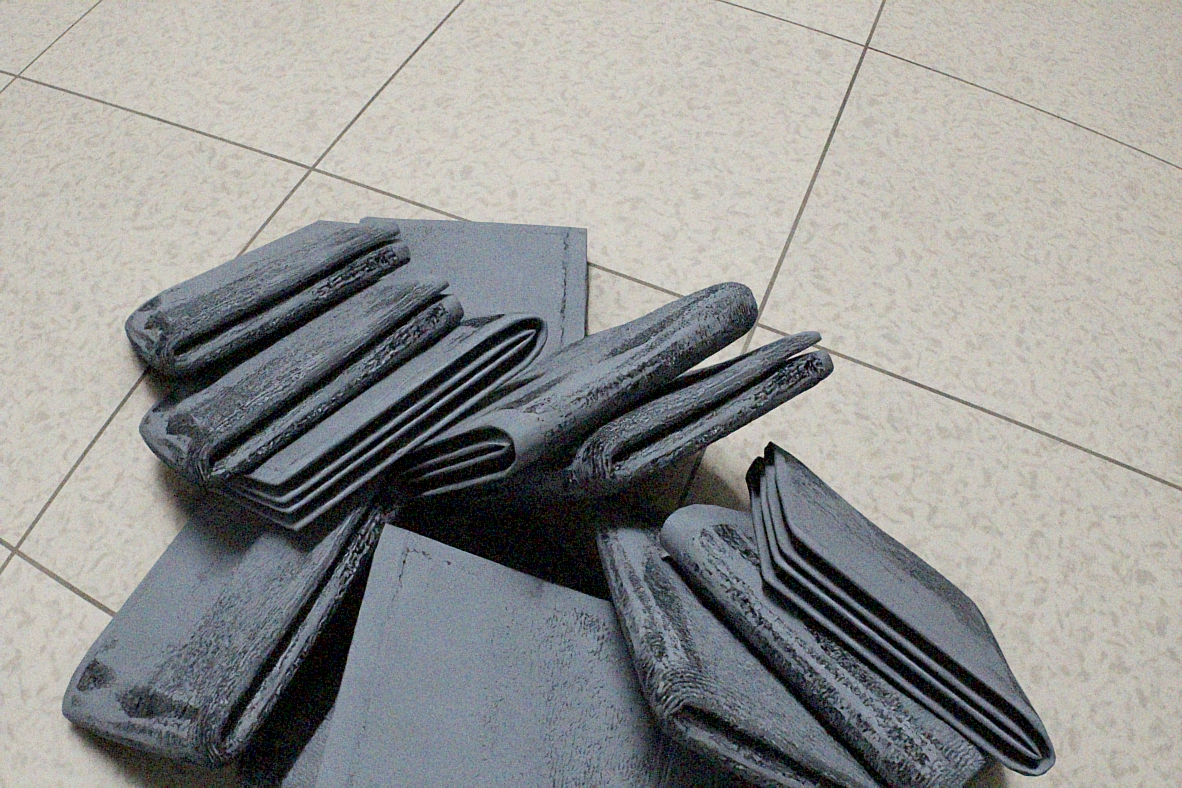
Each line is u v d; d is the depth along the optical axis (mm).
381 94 875
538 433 467
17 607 574
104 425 658
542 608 502
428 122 854
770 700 426
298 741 491
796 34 959
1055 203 838
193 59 904
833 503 554
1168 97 957
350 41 922
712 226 794
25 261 746
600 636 503
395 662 466
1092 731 562
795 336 558
